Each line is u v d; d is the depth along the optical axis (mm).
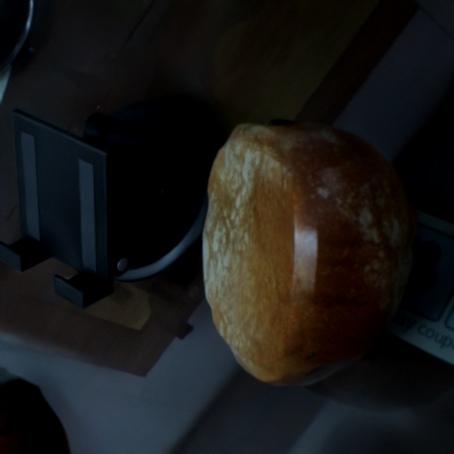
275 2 543
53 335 587
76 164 497
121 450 546
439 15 490
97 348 567
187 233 524
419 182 480
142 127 553
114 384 557
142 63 586
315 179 400
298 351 415
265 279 426
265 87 537
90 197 498
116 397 554
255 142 432
